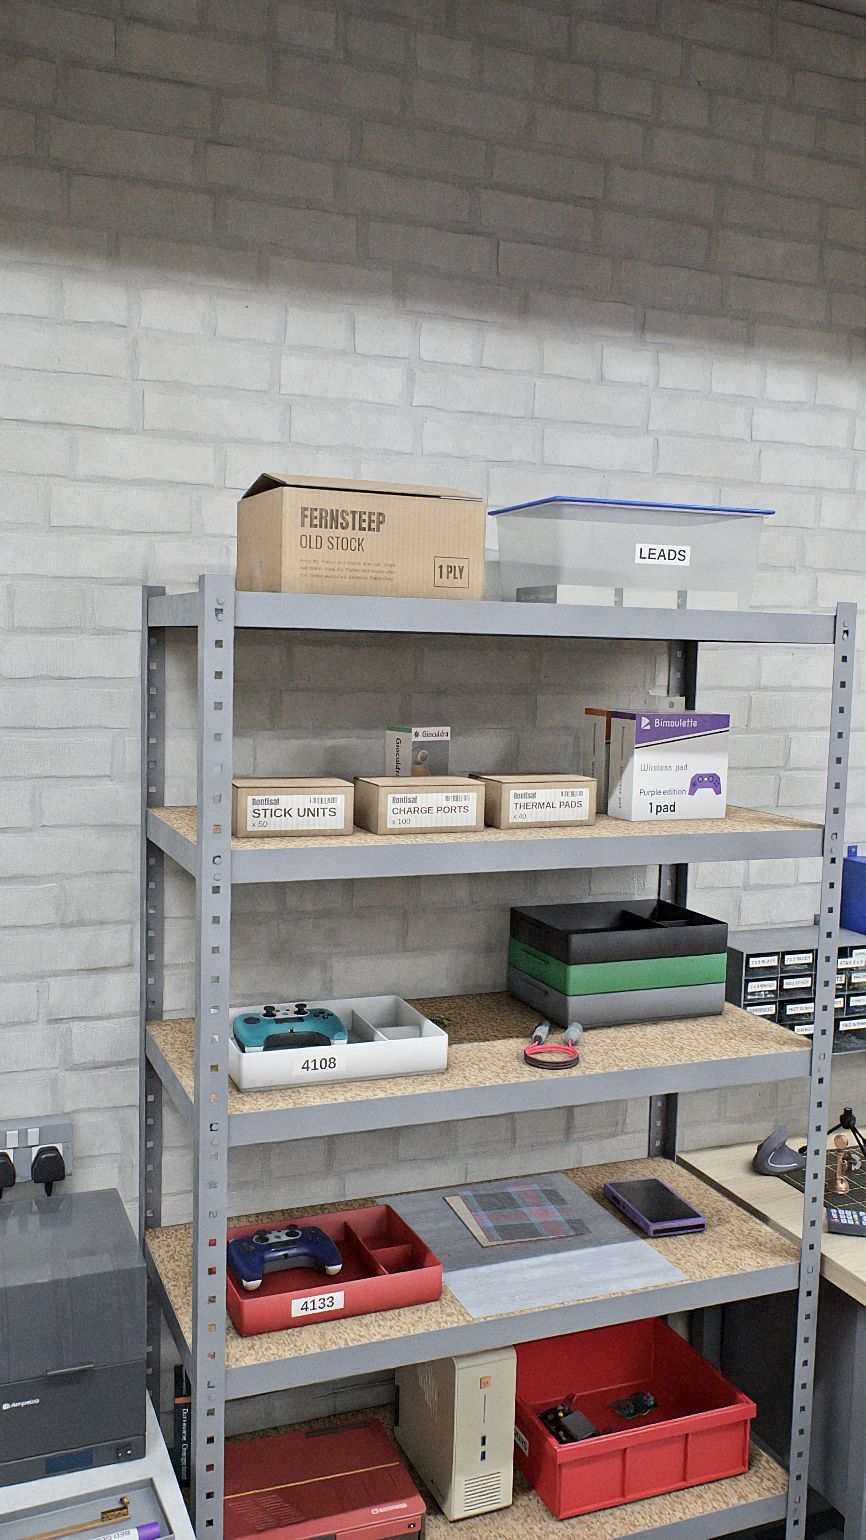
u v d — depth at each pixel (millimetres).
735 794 2431
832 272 2397
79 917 2001
